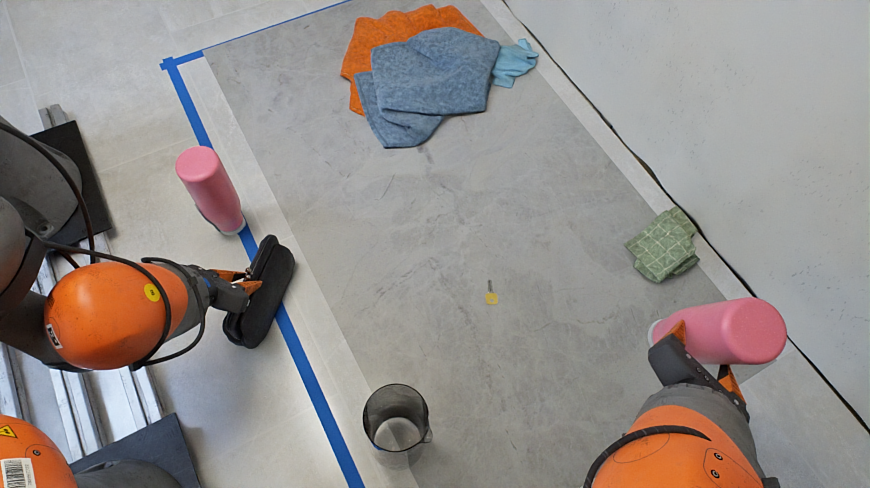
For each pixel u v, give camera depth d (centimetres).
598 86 124.3
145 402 91.7
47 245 61.7
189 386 96.4
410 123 118.3
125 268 66.1
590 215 115.0
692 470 39.4
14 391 91.9
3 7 135.1
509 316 104.4
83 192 107.6
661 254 108.4
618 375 100.1
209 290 81.5
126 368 93.4
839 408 99.1
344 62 128.5
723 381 63.5
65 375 93.2
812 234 91.7
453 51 126.0
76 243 107.8
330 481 90.5
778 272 101.3
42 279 99.9
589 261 110.2
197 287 76.1
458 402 96.9
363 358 99.7
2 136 91.5
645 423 47.7
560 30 127.4
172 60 129.6
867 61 73.0
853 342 93.1
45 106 122.2
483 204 115.2
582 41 122.5
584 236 112.7
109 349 62.1
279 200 113.7
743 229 103.9
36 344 66.4
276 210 112.8
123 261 66.2
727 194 104.5
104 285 62.4
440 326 103.0
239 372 97.8
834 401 99.6
